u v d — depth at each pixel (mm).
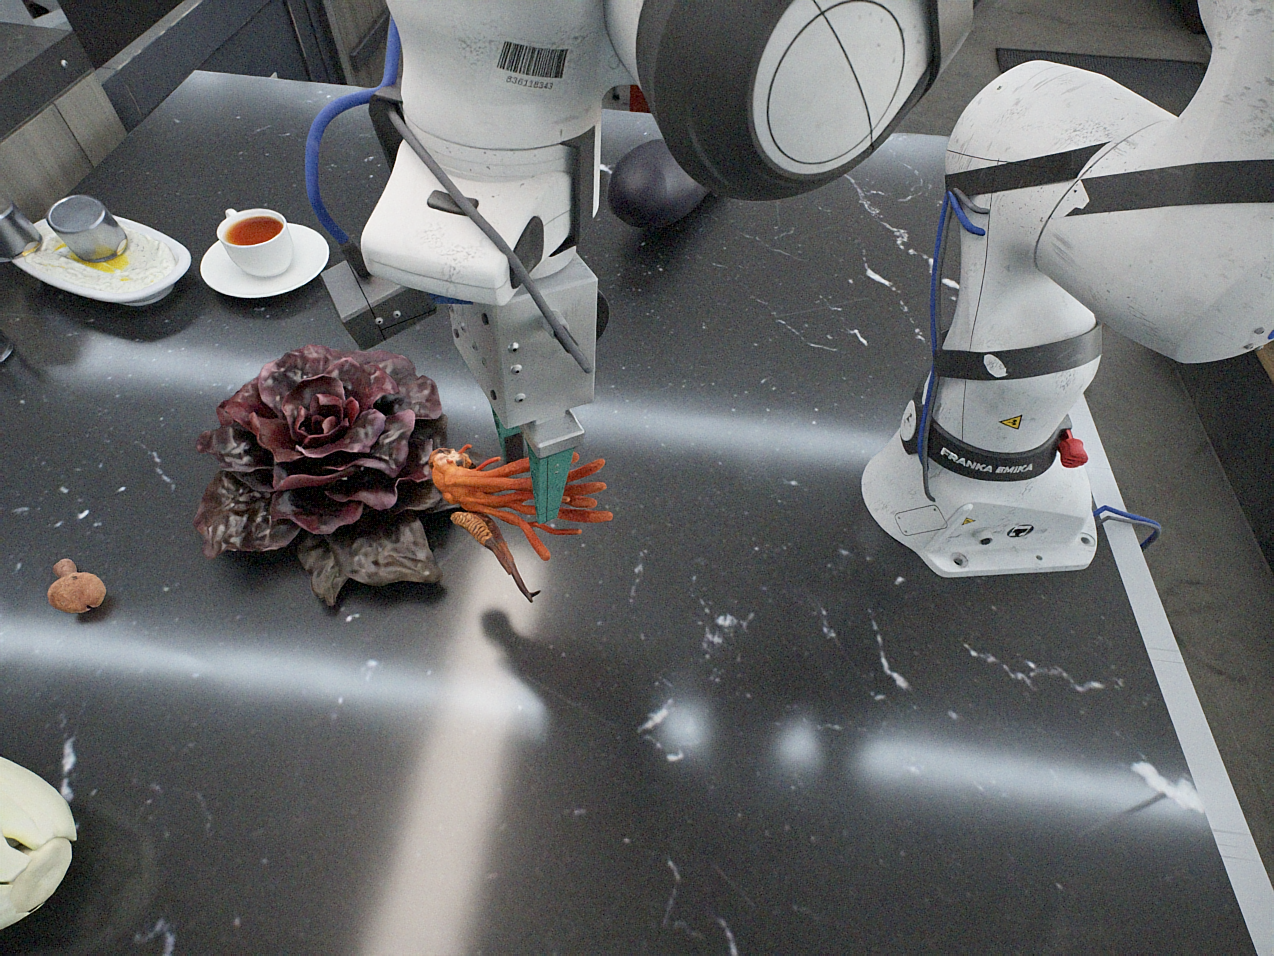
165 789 567
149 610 656
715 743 599
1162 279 427
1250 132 398
